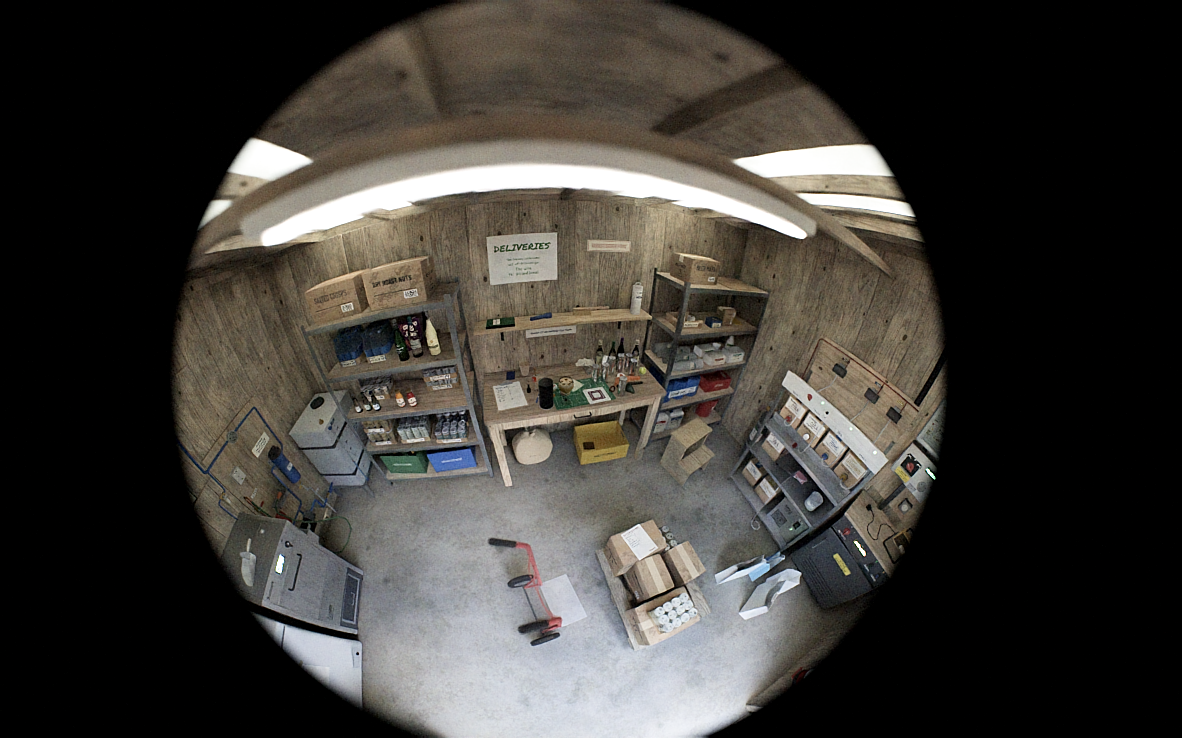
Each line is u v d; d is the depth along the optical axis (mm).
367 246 1383
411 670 814
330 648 593
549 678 904
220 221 152
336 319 1259
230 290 810
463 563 1573
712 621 1104
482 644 1073
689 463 2089
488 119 240
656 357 2320
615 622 1223
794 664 603
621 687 827
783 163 549
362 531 1630
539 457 2369
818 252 1271
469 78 298
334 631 854
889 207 387
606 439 2667
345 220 1290
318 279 1364
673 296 2189
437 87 287
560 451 2564
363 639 892
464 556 1623
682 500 2020
